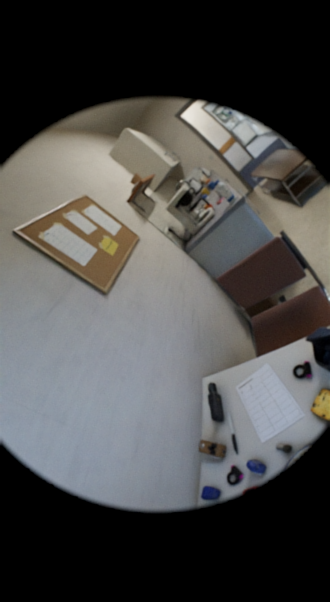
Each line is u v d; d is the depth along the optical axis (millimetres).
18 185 745
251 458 458
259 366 622
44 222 725
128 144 1690
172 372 760
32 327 506
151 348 757
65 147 1265
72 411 458
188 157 3186
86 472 394
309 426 391
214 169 3252
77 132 1644
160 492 464
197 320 1111
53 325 550
